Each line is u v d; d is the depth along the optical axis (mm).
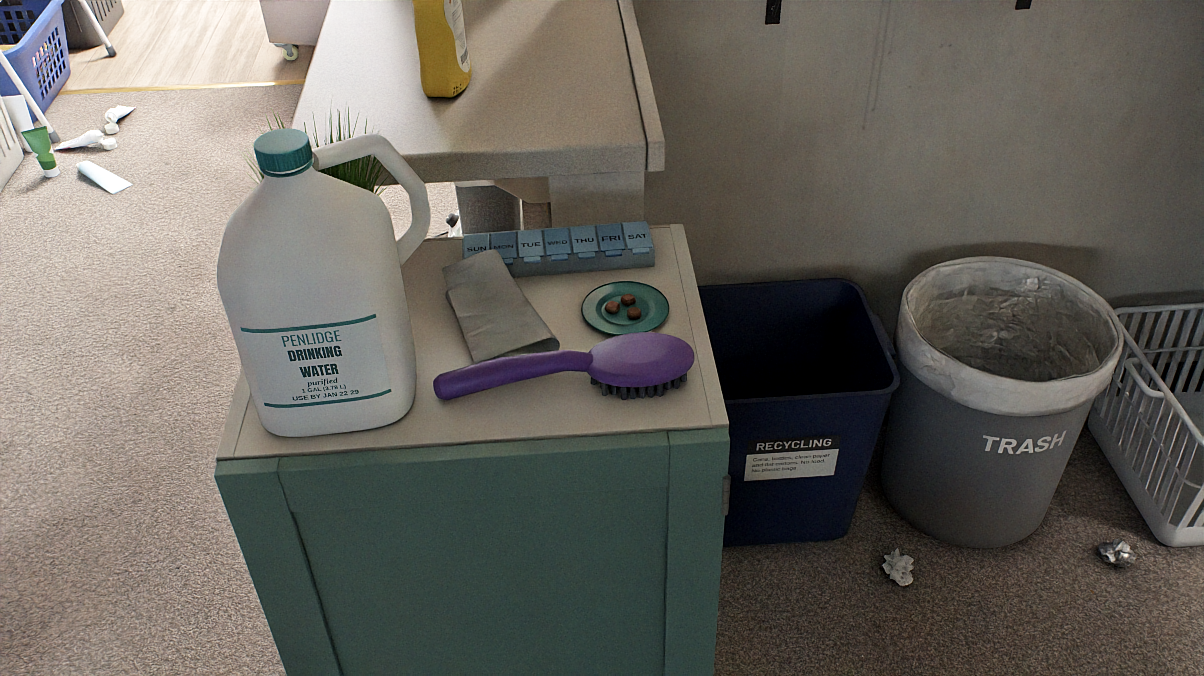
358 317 884
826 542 1896
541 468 955
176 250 2658
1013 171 1810
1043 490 1803
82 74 3439
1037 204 1857
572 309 1099
